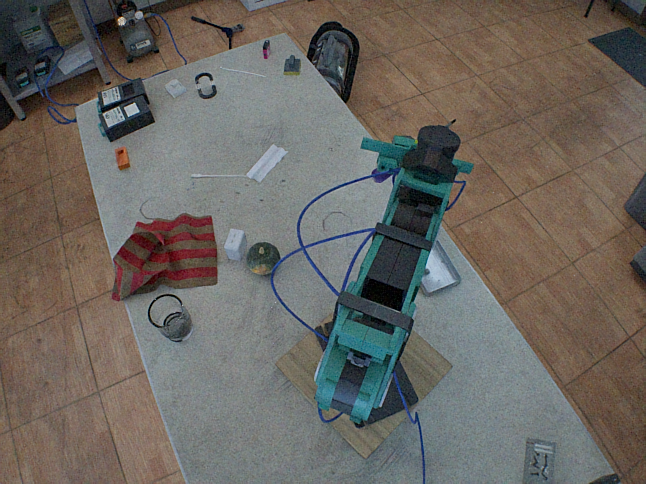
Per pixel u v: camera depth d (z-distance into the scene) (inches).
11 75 94.18
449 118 91.74
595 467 29.79
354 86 97.11
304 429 32.18
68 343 68.43
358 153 45.39
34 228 79.98
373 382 18.84
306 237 40.47
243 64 53.23
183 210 42.28
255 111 48.85
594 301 70.20
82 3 100.86
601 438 59.12
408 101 94.45
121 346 68.17
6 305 71.91
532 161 85.63
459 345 35.11
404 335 18.82
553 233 77.07
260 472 30.68
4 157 89.98
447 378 33.81
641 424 59.64
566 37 108.27
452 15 112.12
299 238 22.42
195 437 31.95
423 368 33.74
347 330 18.06
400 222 24.39
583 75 100.00
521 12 113.91
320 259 39.31
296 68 51.57
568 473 29.75
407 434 31.81
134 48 98.54
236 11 114.31
